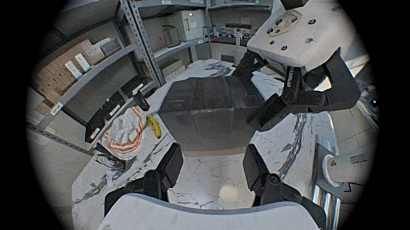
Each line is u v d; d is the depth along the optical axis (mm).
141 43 413
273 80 492
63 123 272
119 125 366
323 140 202
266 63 100
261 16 702
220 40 1050
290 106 51
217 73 577
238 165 251
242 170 239
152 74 616
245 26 356
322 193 99
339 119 336
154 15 547
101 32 303
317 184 115
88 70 249
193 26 710
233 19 970
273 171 211
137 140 322
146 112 441
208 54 1277
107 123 459
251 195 185
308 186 137
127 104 543
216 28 1191
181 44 745
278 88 439
